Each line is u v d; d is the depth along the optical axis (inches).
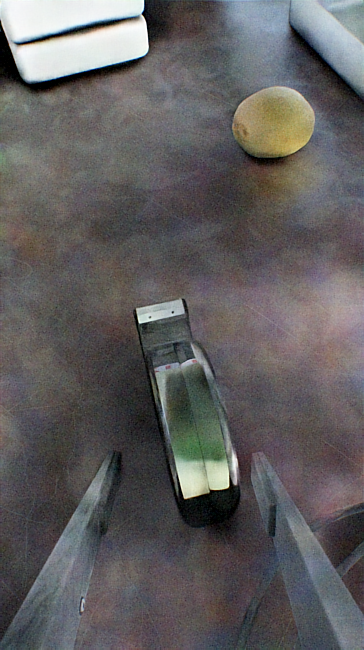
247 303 11.06
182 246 12.03
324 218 12.31
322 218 12.31
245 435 9.44
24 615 3.19
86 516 4.50
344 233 12.02
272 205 12.63
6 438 9.62
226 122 14.50
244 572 8.20
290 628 7.75
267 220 12.36
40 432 9.66
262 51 16.39
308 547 4.04
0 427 9.75
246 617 7.72
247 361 10.28
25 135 14.59
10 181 13.55
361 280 11.25
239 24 17.36
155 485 9.02
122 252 12.02
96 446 9.46
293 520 4.48
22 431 9.68
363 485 8.85
